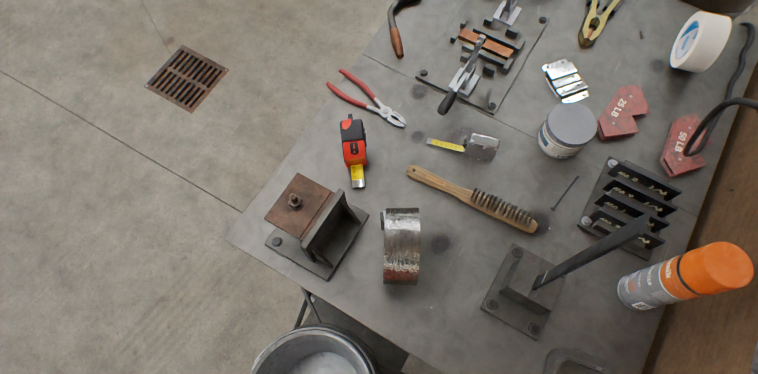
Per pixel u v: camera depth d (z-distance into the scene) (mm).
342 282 844
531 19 1057
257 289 1679
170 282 1687
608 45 1042
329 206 771
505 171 928
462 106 983
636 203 874
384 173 925
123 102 1961
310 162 932
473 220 889
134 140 1896
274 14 2138
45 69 2018
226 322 1637
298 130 1920
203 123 1928
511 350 803
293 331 978
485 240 875
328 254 851
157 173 1844
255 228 881
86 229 1758
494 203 887
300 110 1955
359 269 853
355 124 870
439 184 900
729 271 616
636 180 889
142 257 1720
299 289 1680
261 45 2075
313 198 781
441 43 1032
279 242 851
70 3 2151
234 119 1936
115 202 1798
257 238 873
